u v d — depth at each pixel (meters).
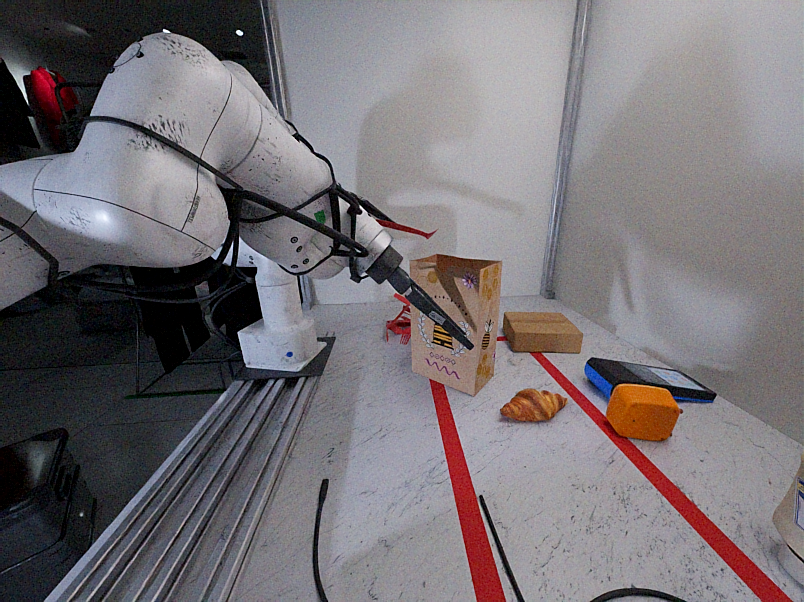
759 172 0.493
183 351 1.942
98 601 0.286
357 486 0.407
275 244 0.326
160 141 0.185
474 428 0.504
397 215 1.049
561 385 0.613
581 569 0.311
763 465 0.423
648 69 0.689
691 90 0.595
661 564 0.313
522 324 0.774
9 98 3.640
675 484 0.399
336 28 0.866
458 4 0.867
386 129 0.959
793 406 0.464
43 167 0.193
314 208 0.323
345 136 0.957
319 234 0.400
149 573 0.291
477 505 0.377
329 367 0.703
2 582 0.831
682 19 0.607
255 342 0.618
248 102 0.232
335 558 0.326
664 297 0.674
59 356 2.421
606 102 0.822
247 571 0.316
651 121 0.687
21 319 3.266
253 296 1.698
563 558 0.320
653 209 0.692
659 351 0.693
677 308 0.644
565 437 0.480
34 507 0.829
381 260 0.424
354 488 0.404
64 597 0.275
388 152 0.981
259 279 0.594
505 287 1.165
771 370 0.489
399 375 0.663
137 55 0.185
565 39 0.912
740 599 0.285
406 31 0.879
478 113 0.962
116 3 3.452
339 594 0.296
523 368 0.677
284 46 0.871
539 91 0.953
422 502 0.383
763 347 0.498
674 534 0.340
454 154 0.997
